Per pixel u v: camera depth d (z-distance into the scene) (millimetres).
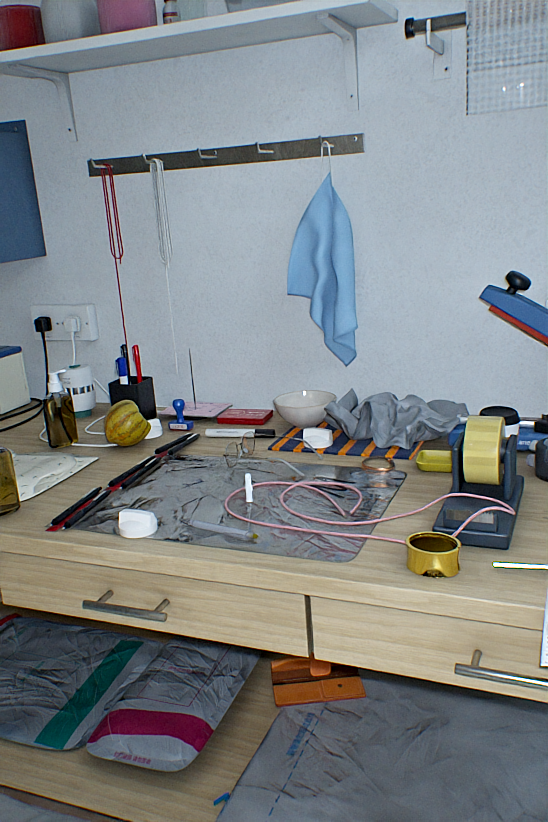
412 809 1302
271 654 1755
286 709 1566
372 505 1165
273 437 1518
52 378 1521
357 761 1415
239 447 1479
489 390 1536
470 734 1463
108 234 1774
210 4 1534
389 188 1500
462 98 1405
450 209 1467
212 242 1678
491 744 1435
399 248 1525
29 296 1913
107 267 1801
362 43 1445
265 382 1726
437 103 1424
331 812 1306
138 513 1125
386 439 1438
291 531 1096
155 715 1474
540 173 1391
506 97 1207
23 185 1773
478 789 1334
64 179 1778
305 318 1645
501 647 919
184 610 1094
